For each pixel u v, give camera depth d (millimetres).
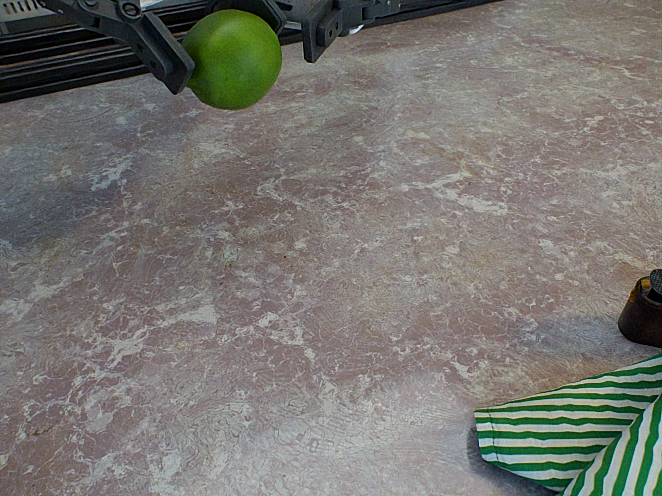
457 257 426
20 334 381
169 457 310
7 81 631
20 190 511
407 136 562
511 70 670
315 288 405
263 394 339
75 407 336
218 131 581
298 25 437
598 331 368
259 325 380
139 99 642
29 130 594
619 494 256
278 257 432
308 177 513
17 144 573
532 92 626
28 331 383
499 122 578
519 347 360
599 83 638
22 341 376
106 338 376
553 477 280
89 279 419
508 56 701
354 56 715
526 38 743
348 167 523
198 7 786
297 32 749
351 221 462
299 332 375
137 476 302
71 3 301
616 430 295
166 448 314
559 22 782
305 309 390
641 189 484
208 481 299
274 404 334
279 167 526
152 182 514
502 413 305
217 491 295
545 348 359
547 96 618
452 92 632
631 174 501
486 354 357
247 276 417
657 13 797
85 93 658
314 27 367
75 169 534
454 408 328
